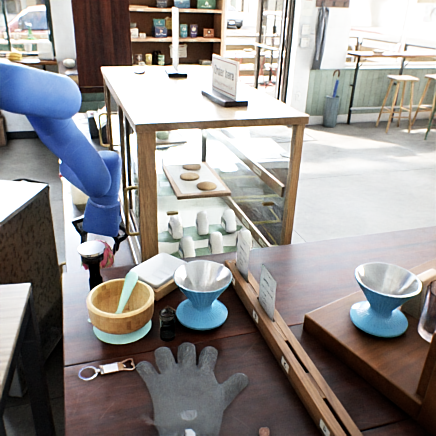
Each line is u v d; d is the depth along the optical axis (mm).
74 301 996
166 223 1572
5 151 5260
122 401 755
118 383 790
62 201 4053
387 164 5248
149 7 5502
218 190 1268
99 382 791
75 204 1710
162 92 1367
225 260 1100
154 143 1070
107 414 731
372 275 894
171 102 1243
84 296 1013
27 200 1969
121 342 880
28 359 1100
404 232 1343
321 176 4825
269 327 881
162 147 2443
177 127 1064
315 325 894
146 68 1801
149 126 1044
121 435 697
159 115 1105
